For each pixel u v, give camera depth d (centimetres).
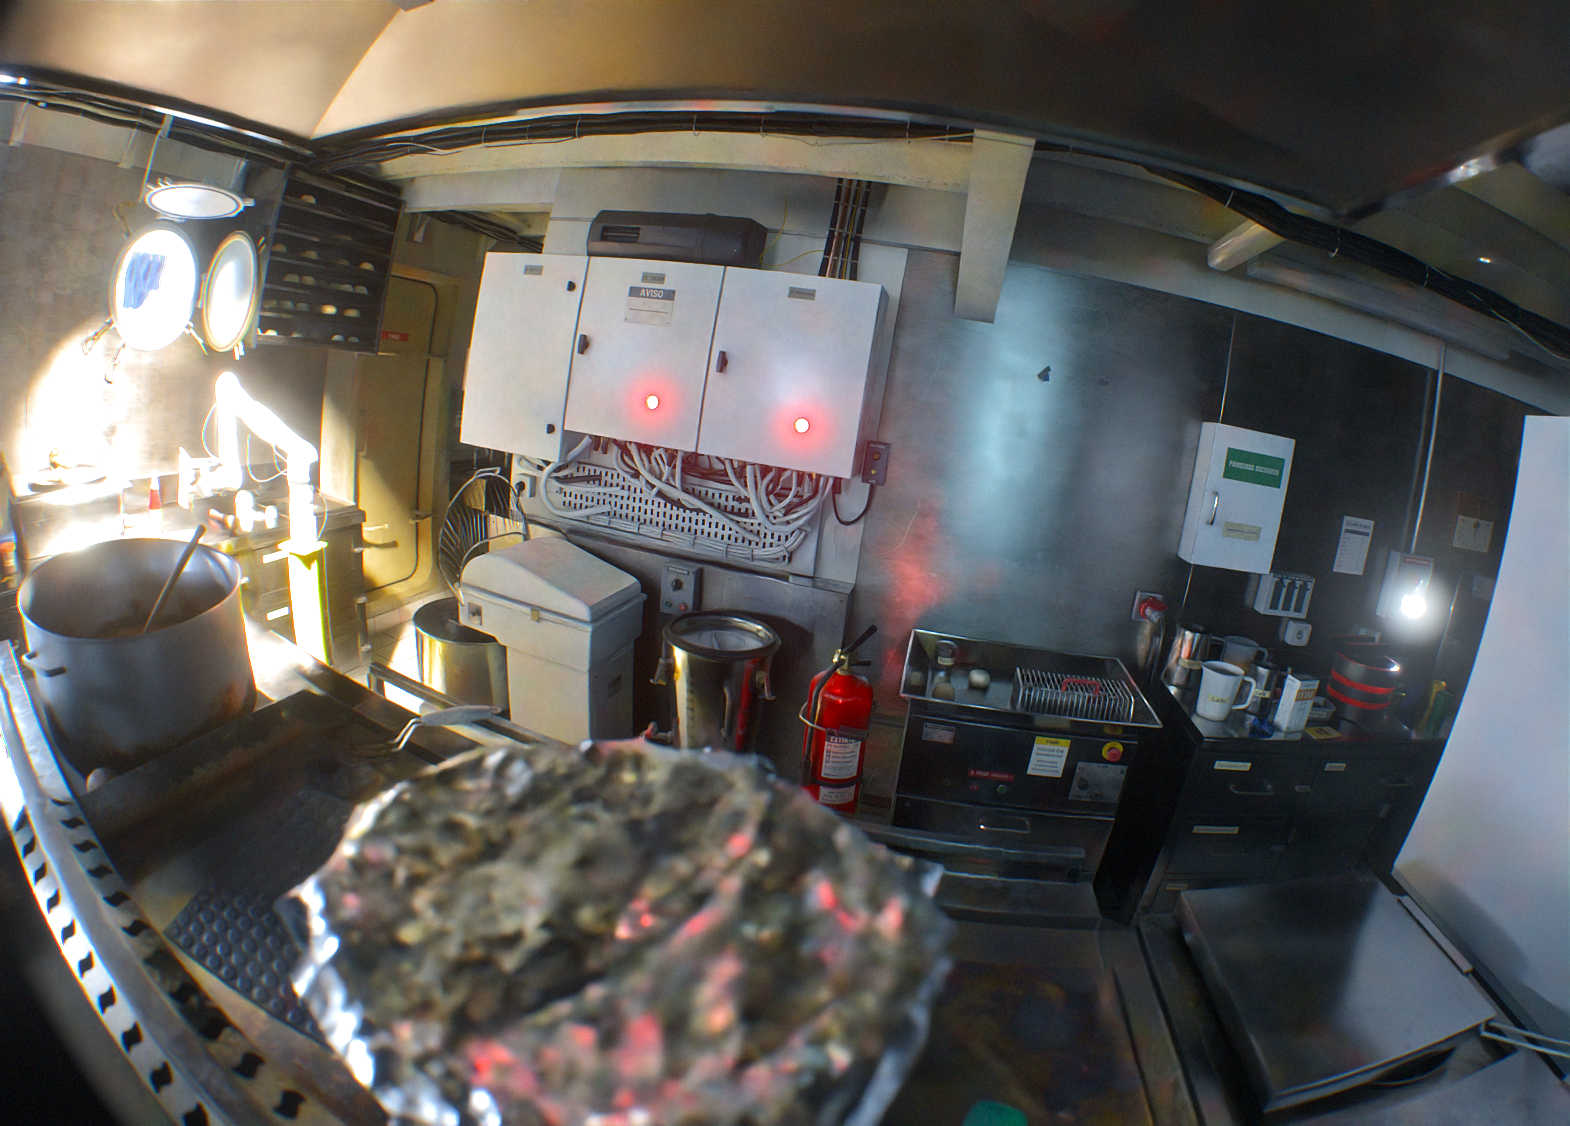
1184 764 164.1
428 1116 12.0
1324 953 67.0
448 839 32.5
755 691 173.2
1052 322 206.3
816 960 33.1
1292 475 208.5
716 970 30.4
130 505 100.8
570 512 204.3
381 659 240.7
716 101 81.0
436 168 184.0
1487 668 93.1
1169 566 212.4
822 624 204.2
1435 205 119.3
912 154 181.2
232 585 73.5
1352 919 73.6
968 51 70.4
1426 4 34.5
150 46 25.0
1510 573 92.2
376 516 270.9
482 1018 19.9
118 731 31.8
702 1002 27.5
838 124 138.1
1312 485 208.5
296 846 48.1
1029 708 175.4
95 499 71.9
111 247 73.7
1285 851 162.0
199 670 51.3
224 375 118.3
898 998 30.1
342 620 188.4
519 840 36.0
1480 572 194.0
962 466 211.3
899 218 204.7
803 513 199.8
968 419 209.9
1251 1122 44.3
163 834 30.7
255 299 130.8
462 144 143.8
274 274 153.8
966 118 80.3
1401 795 159.7
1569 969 45.0
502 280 188.3
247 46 43.5
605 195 205.9
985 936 80.8
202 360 134.6
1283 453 193.9
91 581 44.2
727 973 30.4
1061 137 80.5
